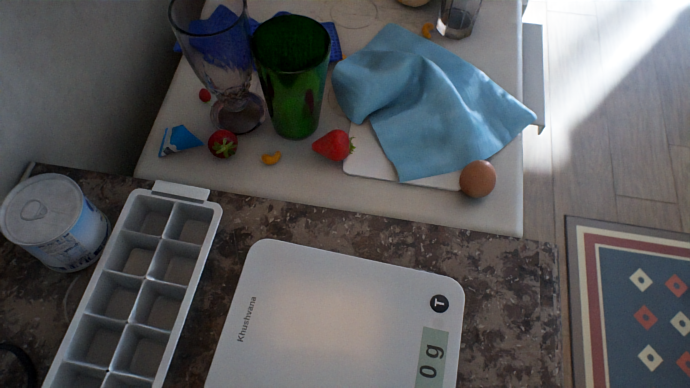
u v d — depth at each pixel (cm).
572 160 165.9
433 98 64.5
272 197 63.2
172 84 71.6
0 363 47.6
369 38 75.7
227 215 55.0
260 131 67.6
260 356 46.3
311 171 64.7
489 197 63.0
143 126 84.7
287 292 49.1
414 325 47.7
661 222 155.4
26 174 56.9
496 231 61.0
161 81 88.8
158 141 66.8
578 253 149.9
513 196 63.1
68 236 47.0
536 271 52.1
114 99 74.4
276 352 46.4
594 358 135.6
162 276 51.0
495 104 68.9
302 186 63.6
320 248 53.2
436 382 45.2
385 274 50.0
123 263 51.6
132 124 80.9
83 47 65.0
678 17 197.4
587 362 135.1
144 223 54.3
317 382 45.2
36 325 49.3
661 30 194.0
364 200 62.7
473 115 67.8
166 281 51.3
